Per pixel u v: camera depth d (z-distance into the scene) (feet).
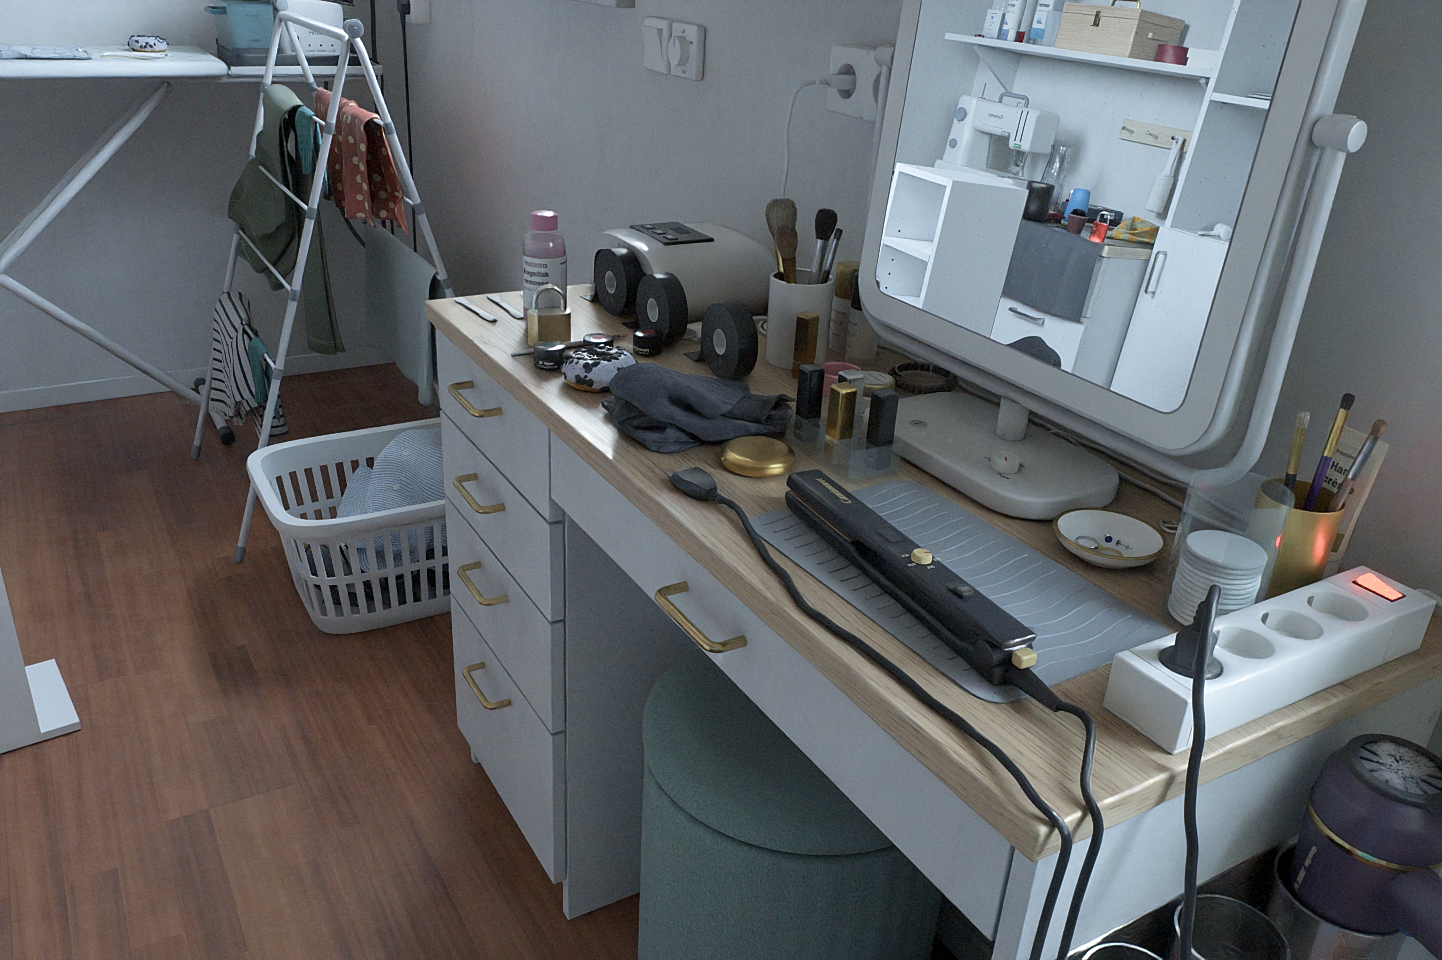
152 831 5.441
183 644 6.835
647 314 4.520
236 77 8.555
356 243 10.759
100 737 6.035
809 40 4.796
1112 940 2.486
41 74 7.843
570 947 4.945
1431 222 2.806
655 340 4.369
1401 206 2.860
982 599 2.619
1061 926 2.354
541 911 5.118
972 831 2.356
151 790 5.693
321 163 6.966
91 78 8.009
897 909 3.962
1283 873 2.800
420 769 5.934
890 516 3.250
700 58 5.512
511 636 4.819
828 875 3.773
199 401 9.804
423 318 7.911
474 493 4.909
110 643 6.806
